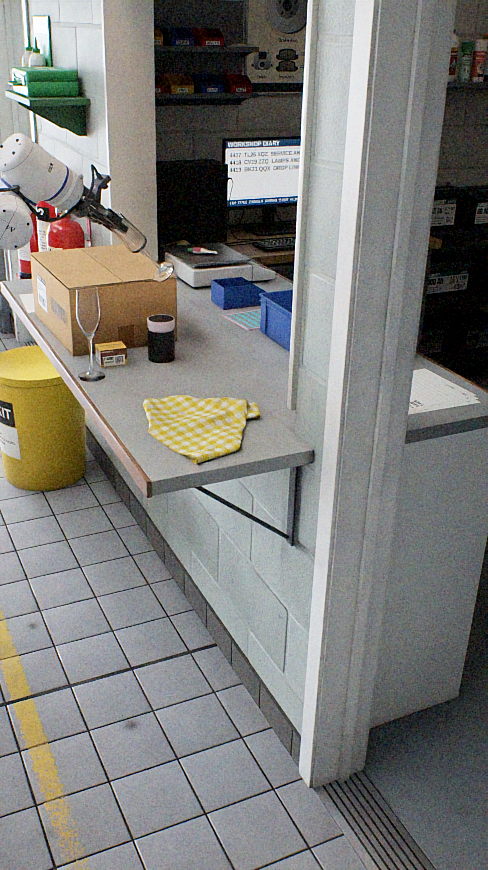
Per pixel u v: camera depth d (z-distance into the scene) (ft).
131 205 9.941
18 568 10.194
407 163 5.135
